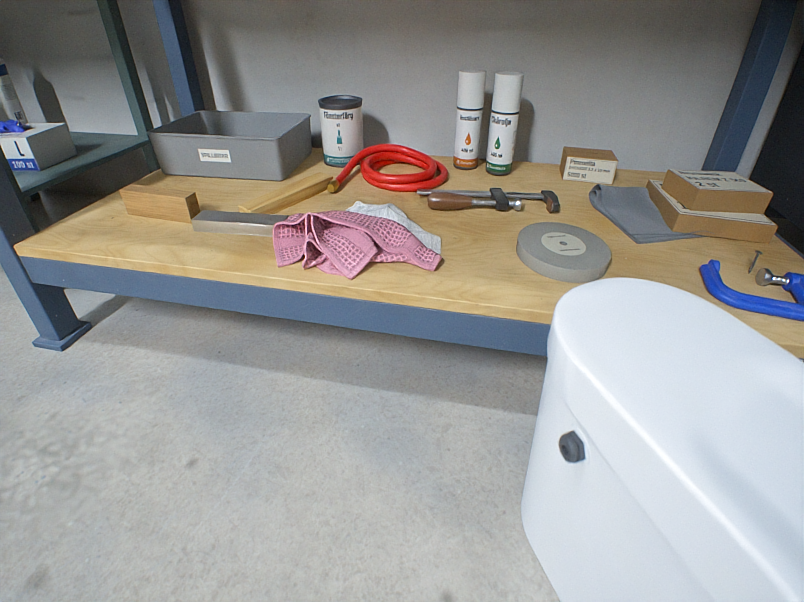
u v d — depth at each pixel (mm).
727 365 329
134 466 578
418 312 567
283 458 588
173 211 731
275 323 834
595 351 341
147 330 817
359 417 646
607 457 315
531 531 481
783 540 223
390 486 554
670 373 321
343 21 980
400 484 556
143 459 587
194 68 1069
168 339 795
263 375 718
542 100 976
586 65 921
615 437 303
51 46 1165
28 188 842
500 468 575
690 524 252
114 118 1242
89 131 1283
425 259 612
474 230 709
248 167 893
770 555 215
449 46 960
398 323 584
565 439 352
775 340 480
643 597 313
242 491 548
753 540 221
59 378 713
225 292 625
